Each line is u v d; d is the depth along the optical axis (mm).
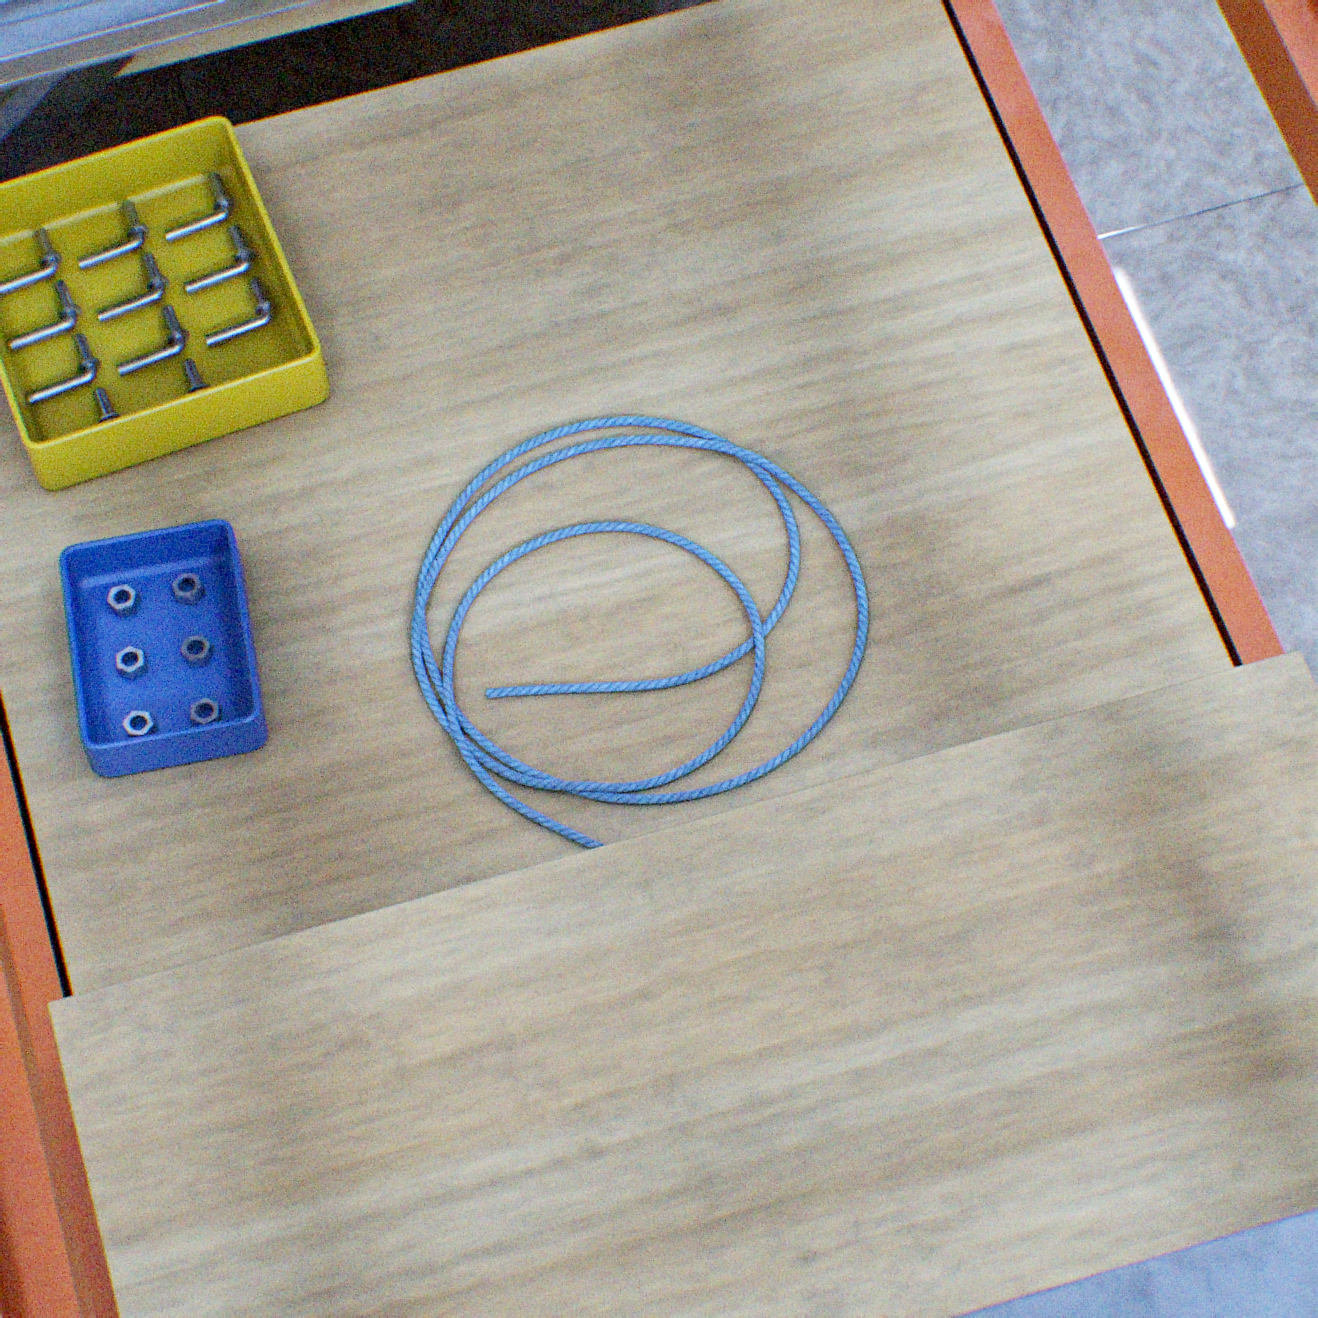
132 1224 1459
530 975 1505
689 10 1896
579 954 1509
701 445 1756
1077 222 1814
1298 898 1505
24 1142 1127
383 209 1842
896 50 1876
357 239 1834
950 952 1501
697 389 1778
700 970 1502
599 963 1506
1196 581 1724
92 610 1729
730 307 1801
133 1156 1474
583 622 1715
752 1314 1427
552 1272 1440
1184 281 2029
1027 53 2115
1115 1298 548
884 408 1766
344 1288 1441
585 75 1878
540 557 1734
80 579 1735
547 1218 1452
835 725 1681
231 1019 1502
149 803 1679
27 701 1710
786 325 1794
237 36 1916
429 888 1650
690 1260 1440
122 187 1842
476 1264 1443
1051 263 1804
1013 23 2127
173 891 1656
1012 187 1828
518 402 1779
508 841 1659
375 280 1820
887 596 1714
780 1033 1486
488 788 1670
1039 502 1735
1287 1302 546
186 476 1768
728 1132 1466
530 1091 1479
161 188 1851
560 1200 1455
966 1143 1458
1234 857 1516
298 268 1827
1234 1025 1478
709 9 1896
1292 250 2036
